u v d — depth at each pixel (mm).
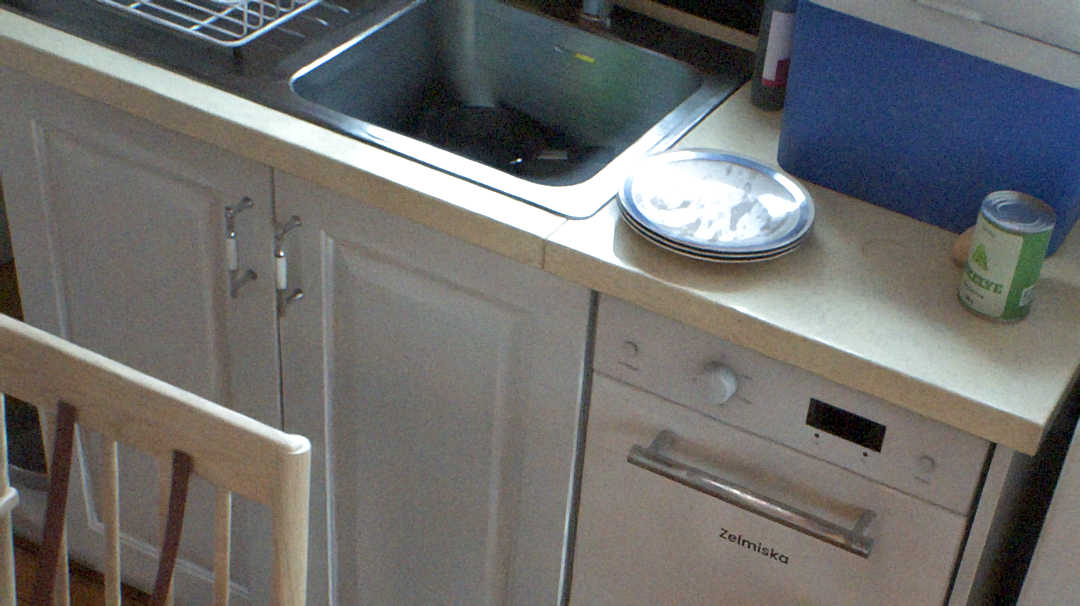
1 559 1603
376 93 2083
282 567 1445
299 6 2064
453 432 1982
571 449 1917
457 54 2197
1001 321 1743
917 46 1759
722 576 1938
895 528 1794
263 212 1909
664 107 2128
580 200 1804
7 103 1980
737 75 2079
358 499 2118
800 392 1741
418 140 2196
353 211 1853
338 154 1808
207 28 1987
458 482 2026
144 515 2320
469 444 1982
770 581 1911
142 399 1417
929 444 1710
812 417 1751
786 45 1965
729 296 1710
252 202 1906
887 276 1783
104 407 1444
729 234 1764
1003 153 1789
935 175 1837
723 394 1755
